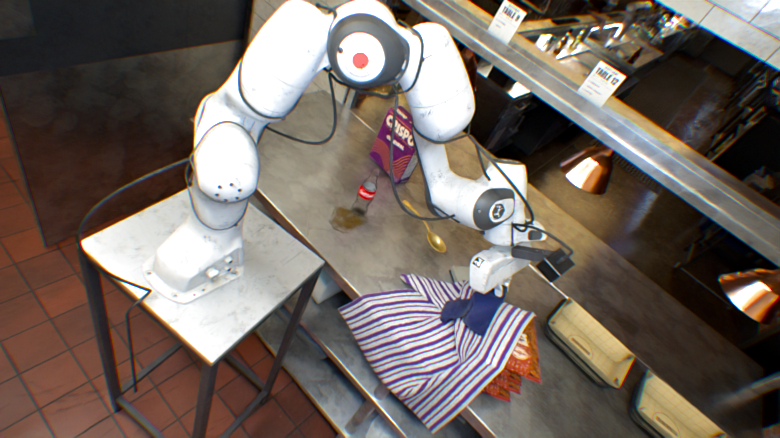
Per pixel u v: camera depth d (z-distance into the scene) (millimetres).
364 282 1148
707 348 1479
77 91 1525
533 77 1228
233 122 746
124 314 1797
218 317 912
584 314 1297
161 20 1607
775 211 1187
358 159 1515
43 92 1436
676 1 960
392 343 1082
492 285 932
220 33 1863
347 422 1571
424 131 747
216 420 1649
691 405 1180
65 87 1483
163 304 890
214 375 909
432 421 1116
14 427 1425
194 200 843
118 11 1462
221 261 935
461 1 1535
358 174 1456
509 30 1235
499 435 982
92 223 1973
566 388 1143
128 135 1820
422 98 688
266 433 1679
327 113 1646
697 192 1075
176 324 871
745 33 907
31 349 1594
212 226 872
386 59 601
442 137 738
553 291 1397
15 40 1279
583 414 1105
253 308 955
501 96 2946
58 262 1848
